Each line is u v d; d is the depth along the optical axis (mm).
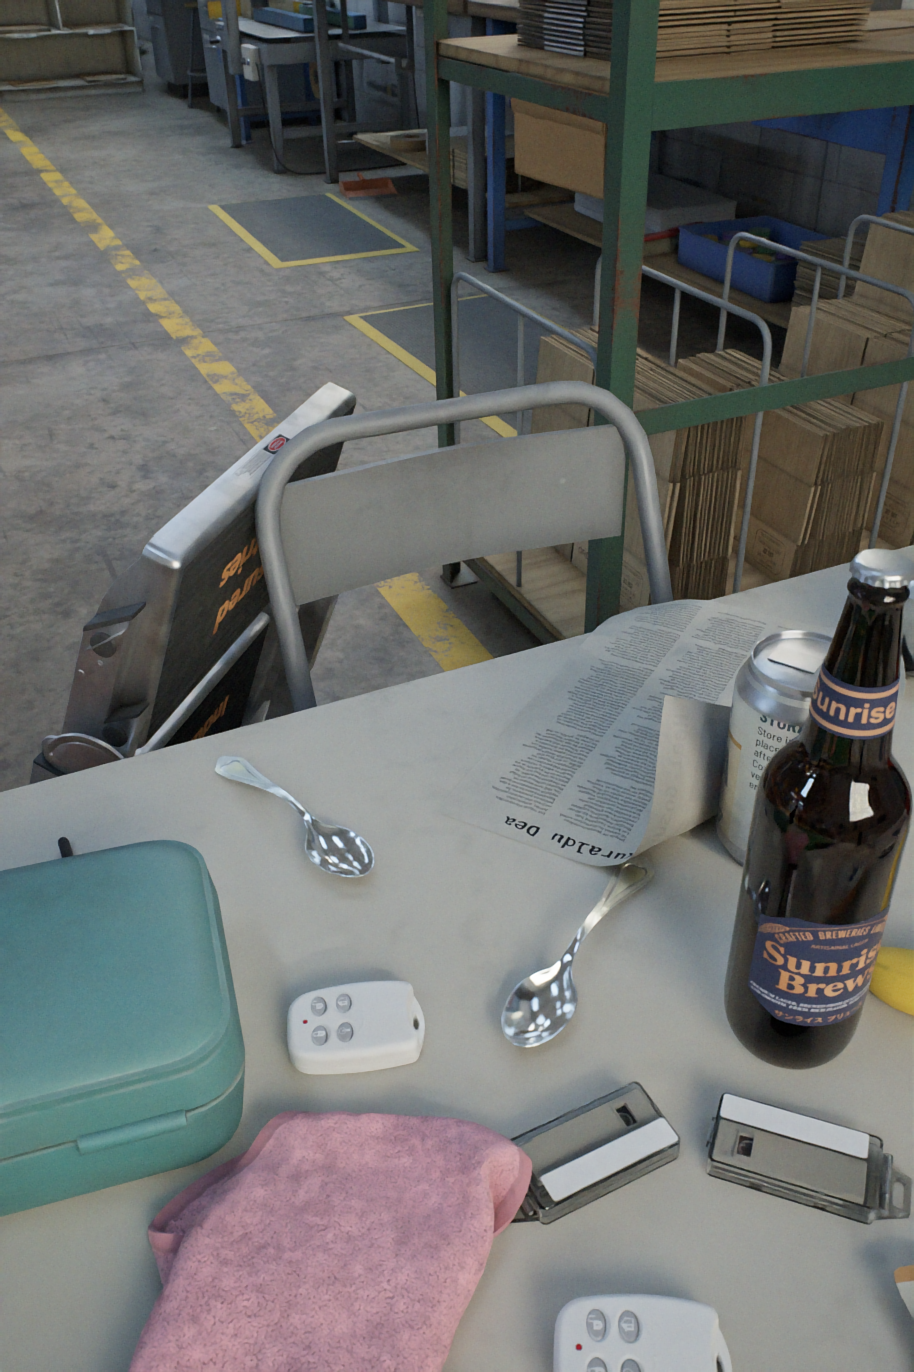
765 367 1762
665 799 599
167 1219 448
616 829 638
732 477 1880
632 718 724
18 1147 426
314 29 5694
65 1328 419
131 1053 431
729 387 2116
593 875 610
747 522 1911
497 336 3677
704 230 3632
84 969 463
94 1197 462
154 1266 438
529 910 589
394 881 608
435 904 594
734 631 808
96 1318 422
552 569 2151
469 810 653
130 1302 427
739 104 1457
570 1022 530
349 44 5743
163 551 911
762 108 1474
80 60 8759
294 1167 452
